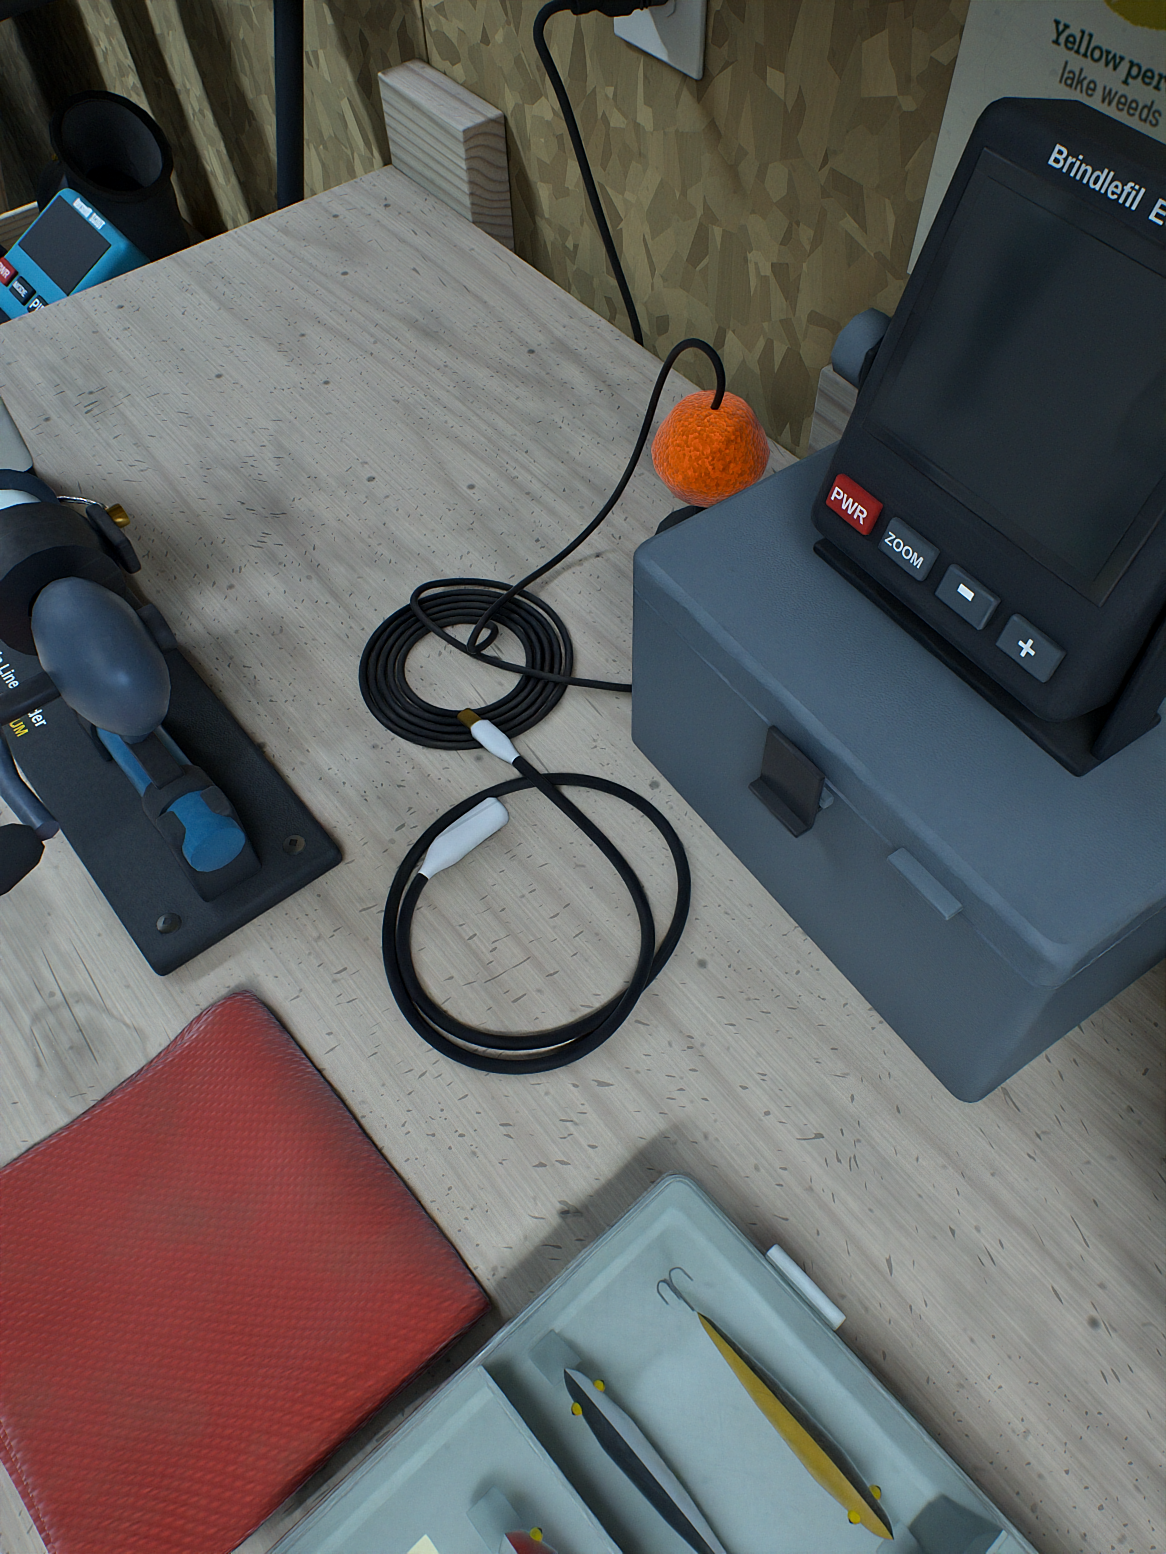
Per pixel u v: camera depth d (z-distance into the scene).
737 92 0.612
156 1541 0.376
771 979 0.487
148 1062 0.467
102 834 0.522
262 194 1.170
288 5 0.840
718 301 0.710
